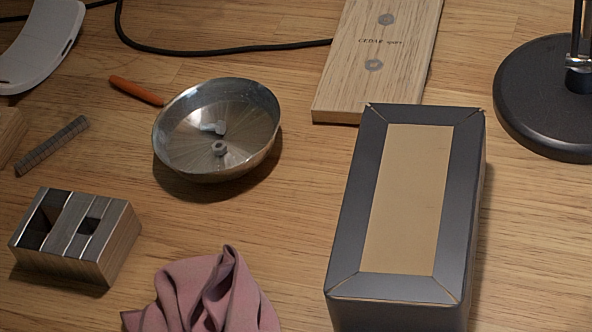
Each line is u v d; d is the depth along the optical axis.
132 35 1.001
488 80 0.911
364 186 0.768
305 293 0.797
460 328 0.733
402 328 0.738
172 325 0.769
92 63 0.983
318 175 0.864
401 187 0.790
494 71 0.917
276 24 0.984
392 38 0.925
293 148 0.885
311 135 0.891
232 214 0.849
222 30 0.988
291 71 0.942
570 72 0.849
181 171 0.835
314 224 0.834
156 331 0.775
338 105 0.881
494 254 0.801
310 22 0.981
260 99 0.894
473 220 0.746
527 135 0.849
